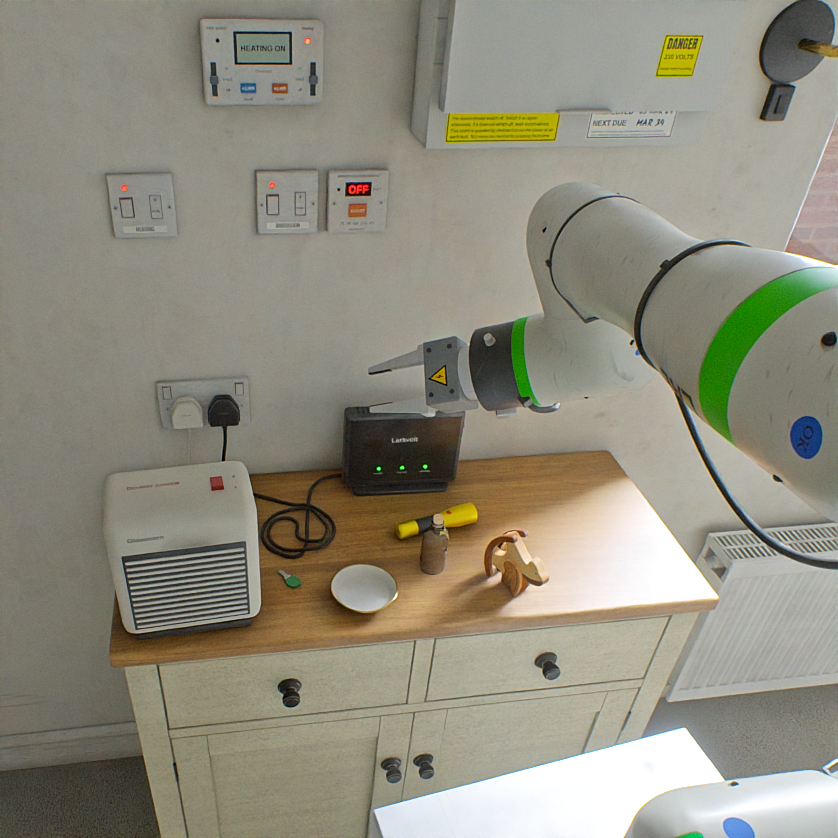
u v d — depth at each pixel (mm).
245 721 1197
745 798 626
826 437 402
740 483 1572
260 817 1390
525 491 1350
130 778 1778
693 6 908
